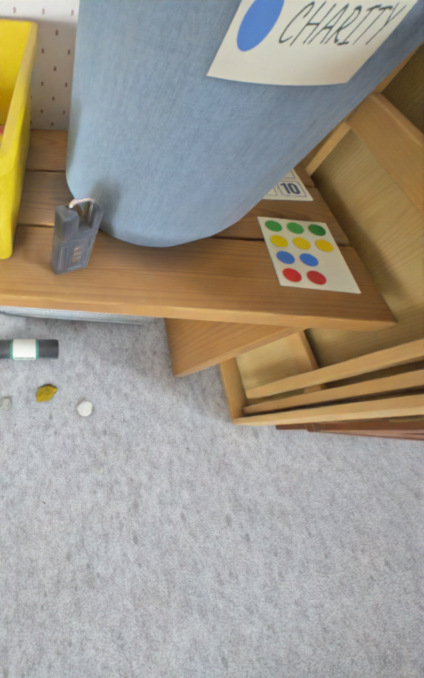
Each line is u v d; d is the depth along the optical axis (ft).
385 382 1.062
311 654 1.553
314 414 1.356
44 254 1.112
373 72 0.563
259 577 1.707
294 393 1.655
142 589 1.673
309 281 1.061
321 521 1.846
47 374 2.299
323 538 1.803
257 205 1.268
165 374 2.312
